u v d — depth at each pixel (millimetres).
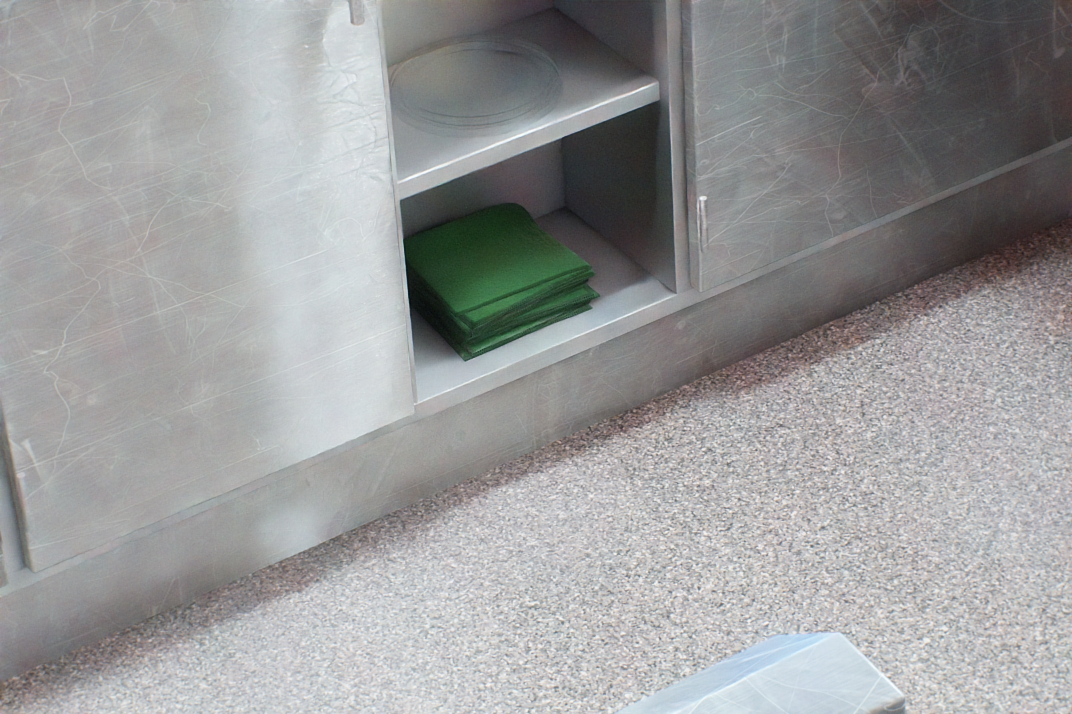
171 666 2903
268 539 2997
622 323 3057
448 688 2858
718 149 2991
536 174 3174
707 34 2914
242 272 2744
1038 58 3177
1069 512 3015
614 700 2834
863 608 2917
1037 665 2841
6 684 2895
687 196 3021
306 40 2666
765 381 3210
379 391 2897
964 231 3337
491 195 3154
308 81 2687
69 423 2717
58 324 2662
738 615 2919
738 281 3118
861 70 3047
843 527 3014
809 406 3172
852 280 3277
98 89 2574
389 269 2835
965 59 3119
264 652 2912
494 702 2840
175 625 2950
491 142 2886
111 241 2652
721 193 3020
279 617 2951
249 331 2779
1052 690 2814
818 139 3058
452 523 3051
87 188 2613
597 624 2919
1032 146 3234
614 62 2990
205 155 2664
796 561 2977
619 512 3051
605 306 3069
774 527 3020
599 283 3102
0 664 2887
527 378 3085
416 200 3104
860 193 3126
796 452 3112
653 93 2960
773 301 3226
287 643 2920
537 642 2903
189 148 2652
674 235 3041
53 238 2618
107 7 2542
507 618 2933
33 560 2766
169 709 2855
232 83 2645
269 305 2778
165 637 2936
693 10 2891
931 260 3330
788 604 2928
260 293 2766
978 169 3205
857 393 3186
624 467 3108
